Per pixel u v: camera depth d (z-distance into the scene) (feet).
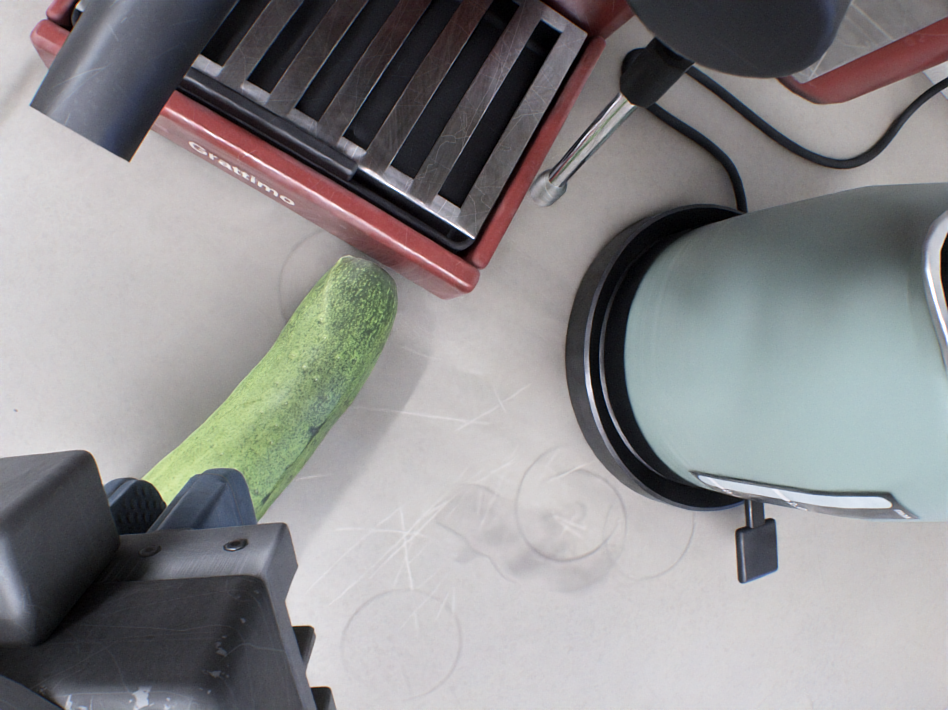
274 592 0.388
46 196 0.914
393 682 1.060
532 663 1.125
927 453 0.581
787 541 1.276
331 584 1.033
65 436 0.926
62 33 0.786
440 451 1.080
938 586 1.430
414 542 1.069
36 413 0.914
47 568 0.329
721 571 1.230
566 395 1.138
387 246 0.920
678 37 0.276
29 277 0.910
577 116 1.144
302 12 0.967
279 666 0.368
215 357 0.987
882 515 0.703
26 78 0.900
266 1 0.952
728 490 0.950
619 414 1.074
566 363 1.126
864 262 0.619
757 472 0.829
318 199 0.886
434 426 1.077
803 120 1.290
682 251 0.980
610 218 1.160
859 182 1.335
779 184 1.267
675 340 0.904
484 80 0.947
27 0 0.895
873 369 0.611
